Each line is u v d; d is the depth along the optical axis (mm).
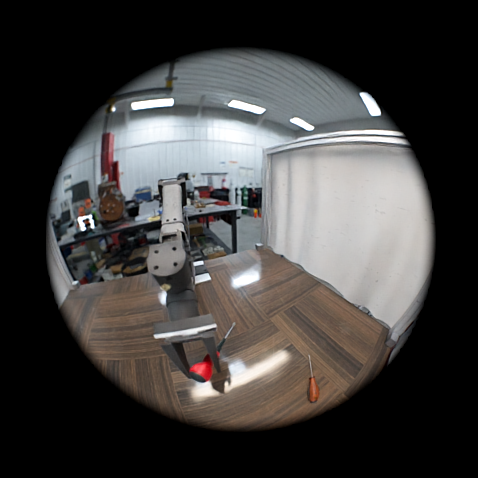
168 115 2780
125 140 2477
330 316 373
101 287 450
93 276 1027
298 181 585
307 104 2653
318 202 515
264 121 4314
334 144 342
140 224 983
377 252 311
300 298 479
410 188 166
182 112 2947
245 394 177
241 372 236
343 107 2106
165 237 276
